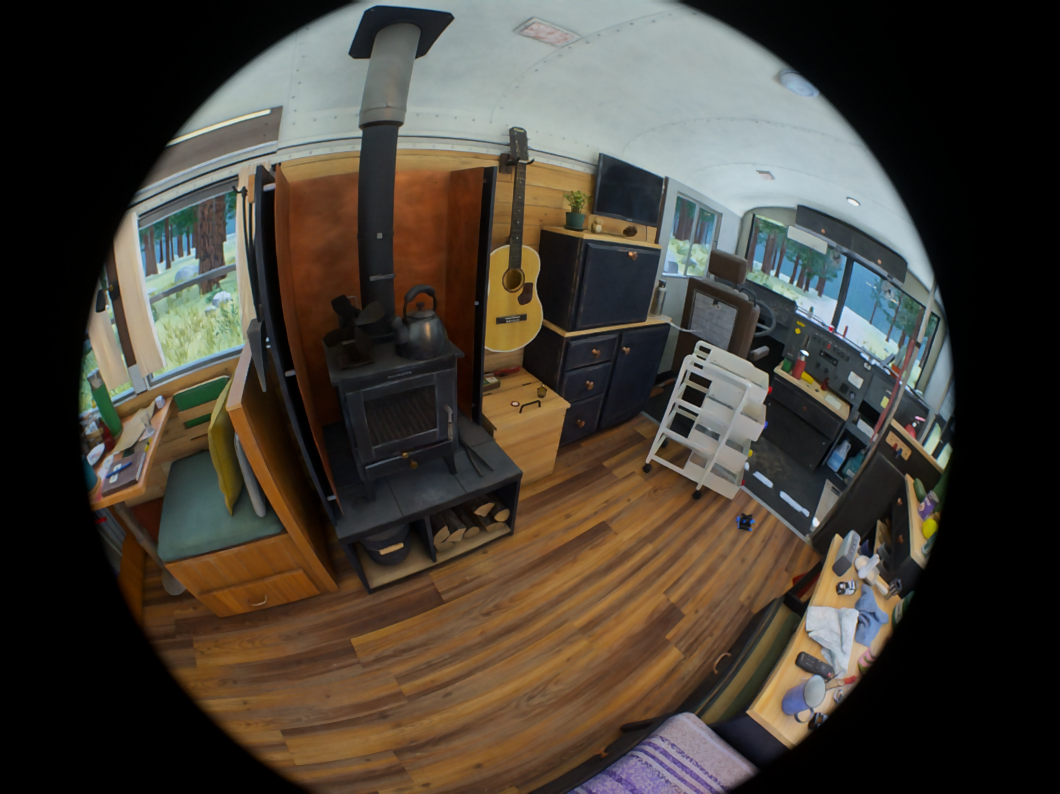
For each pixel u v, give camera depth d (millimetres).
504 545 1369
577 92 874
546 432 1539
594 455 1909
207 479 825
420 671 868
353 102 665
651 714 740
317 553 957
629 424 2198
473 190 915
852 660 312
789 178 1185
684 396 2243
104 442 434
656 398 2526
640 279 1479
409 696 777
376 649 904
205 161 451
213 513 728
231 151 500
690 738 391
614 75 715
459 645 977
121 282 410
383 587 1125
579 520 1513
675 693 800
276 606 923
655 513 1566
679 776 298
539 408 1447
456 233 1077
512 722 742
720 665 807
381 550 1036
